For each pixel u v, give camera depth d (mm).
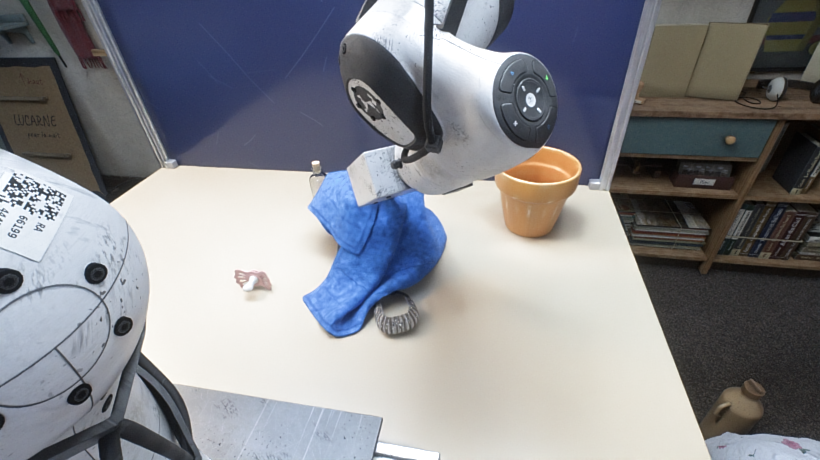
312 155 947
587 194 832
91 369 123
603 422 451
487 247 709
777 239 1593
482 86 283
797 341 1427
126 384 150
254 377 520
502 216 784
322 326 567
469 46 296
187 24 817
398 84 299
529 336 550
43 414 113
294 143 937
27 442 115
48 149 2431
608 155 794
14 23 2021
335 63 807
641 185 1584
